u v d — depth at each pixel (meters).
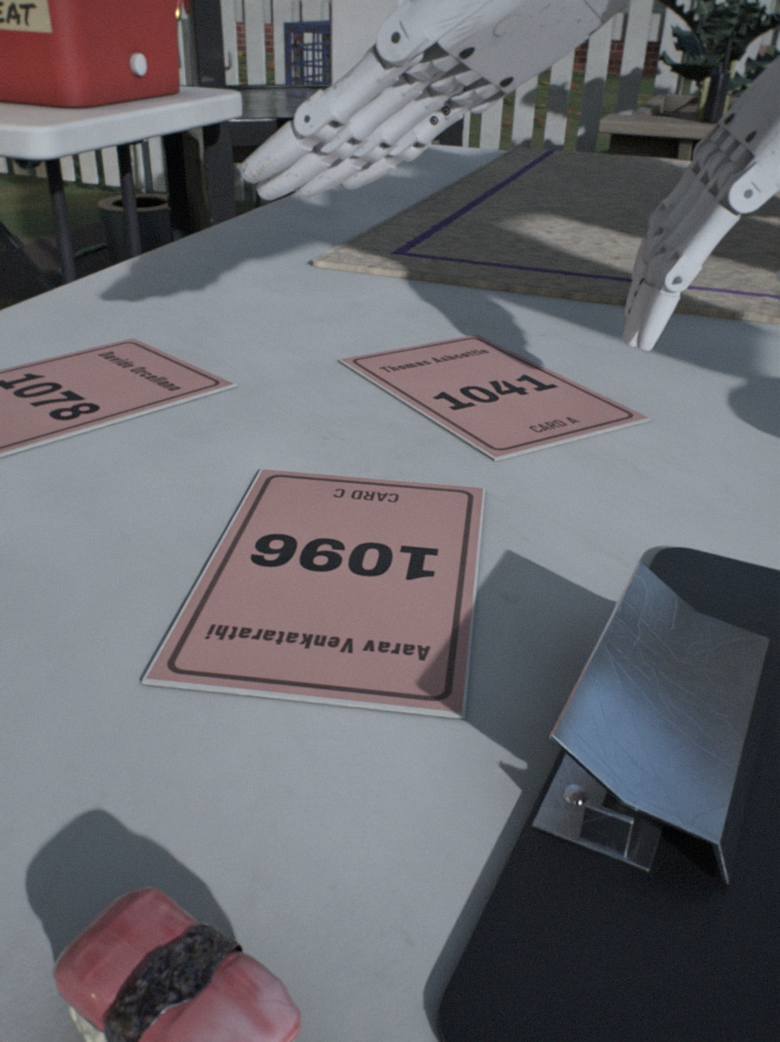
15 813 0.250
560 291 0.675
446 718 0.286
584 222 0.872
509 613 0.335
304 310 0.634
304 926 0.222
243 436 0.458
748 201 0.420
